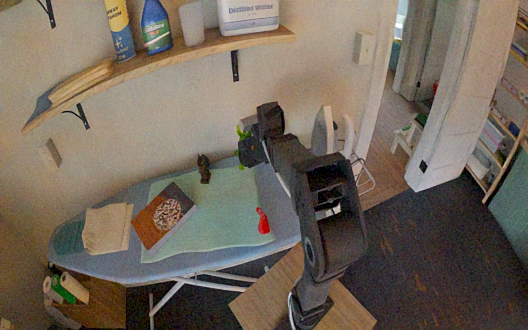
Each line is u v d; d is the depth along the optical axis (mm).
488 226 1361
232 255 584
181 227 644
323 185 277
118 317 1043
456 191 1724
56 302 763
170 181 775
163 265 556
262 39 497
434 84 2800
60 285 715
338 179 284
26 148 516
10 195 555
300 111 909
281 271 632
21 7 254
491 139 1397
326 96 902
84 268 512
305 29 703
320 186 276
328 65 815
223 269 1435
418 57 2540
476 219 1453
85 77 397
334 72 842
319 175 307
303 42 731
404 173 1951
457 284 1116
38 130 518
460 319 929
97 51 504
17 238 689
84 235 559
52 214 750
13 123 429
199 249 595
